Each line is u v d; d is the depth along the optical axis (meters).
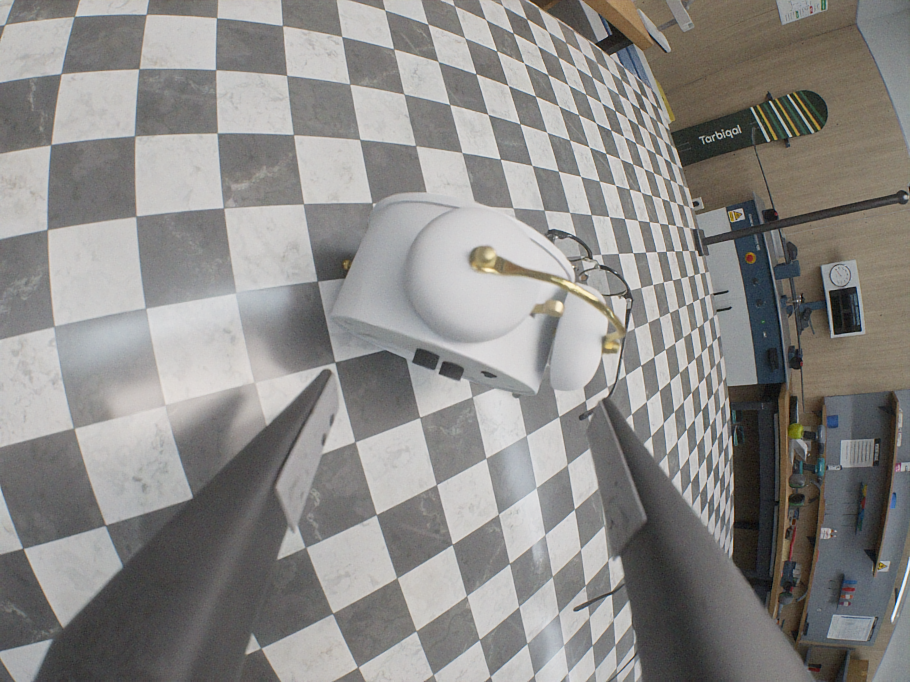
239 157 0.200
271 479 0.088
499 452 0.306
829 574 1.959
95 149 0.145
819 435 1.847
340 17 0.251
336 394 0.132
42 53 0.115
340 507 0.219
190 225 0.181
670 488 0.094
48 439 0.124
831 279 1.777
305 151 0.228
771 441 1.834
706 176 2.335
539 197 0.382
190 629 0.052
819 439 1.838
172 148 0.174
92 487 0.135
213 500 0.077
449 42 0.328
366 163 0.257
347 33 0.254
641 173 0.590
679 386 0.579
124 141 0.156
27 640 0.089
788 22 1.375
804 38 1.507
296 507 0.098
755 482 2.445
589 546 0.377
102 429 0.143
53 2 0.111
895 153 1.332
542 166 0.395
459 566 0.268
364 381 0.240
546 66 0.442
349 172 0.248
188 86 0.179
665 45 1.216
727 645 0.055
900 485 1.564
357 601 0.215
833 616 1.890
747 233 0.677
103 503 0.137
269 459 0.092
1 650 0.077
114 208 0.154
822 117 1.614
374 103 0.266
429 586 0.249
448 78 0.320
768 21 1.407
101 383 0.145
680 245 0.670
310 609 0.195
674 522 0.084
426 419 0.266
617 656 0.409
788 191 1.943
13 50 0.101
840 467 1.902
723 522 0.749
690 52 1.813
